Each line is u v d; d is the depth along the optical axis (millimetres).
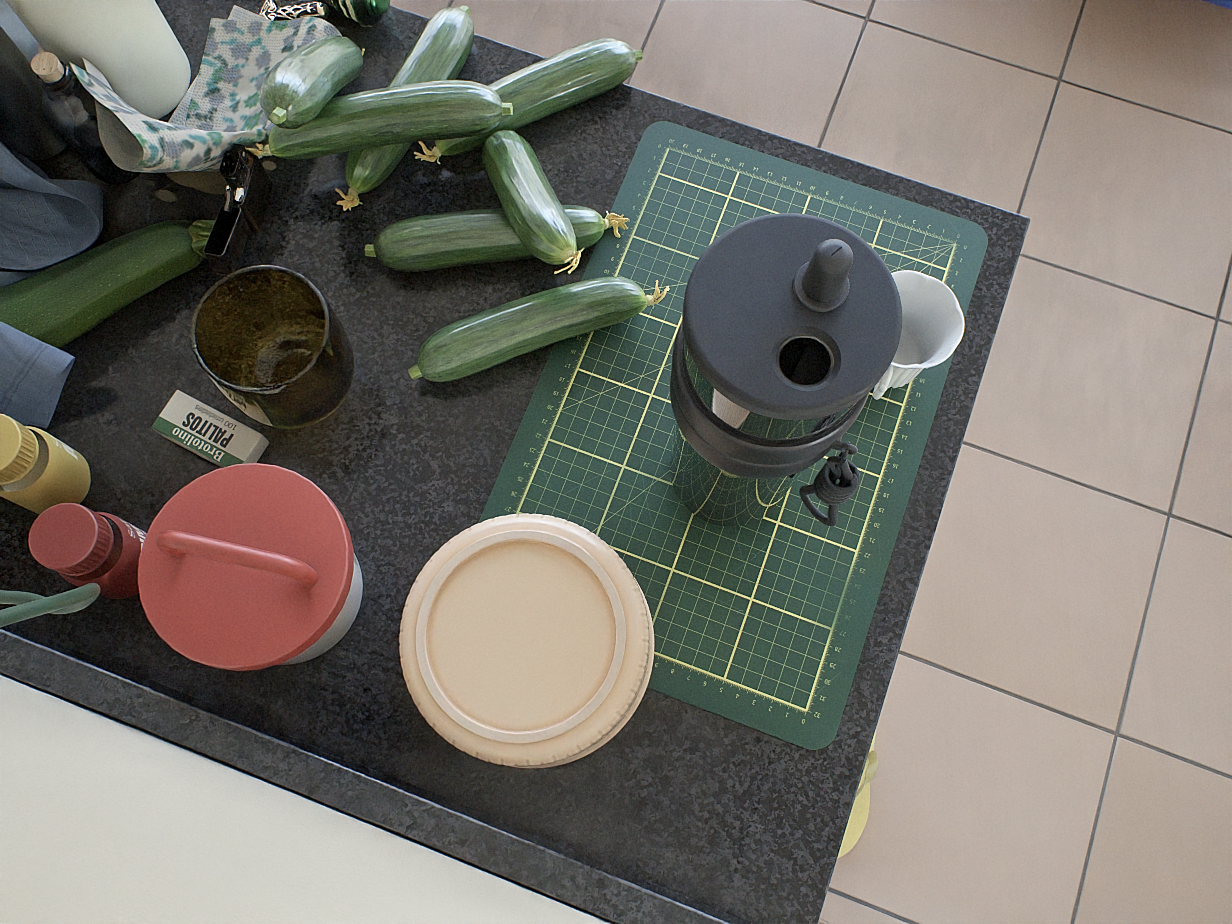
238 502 567
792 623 636
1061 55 1817
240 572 557
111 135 653
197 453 657
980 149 1764
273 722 621
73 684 558
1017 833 1463
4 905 201
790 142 733
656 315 692
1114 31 1831
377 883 380
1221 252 1715
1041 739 1499
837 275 412
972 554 1572
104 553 577
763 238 444
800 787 614
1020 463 1614
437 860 507
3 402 650
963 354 690
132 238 668
